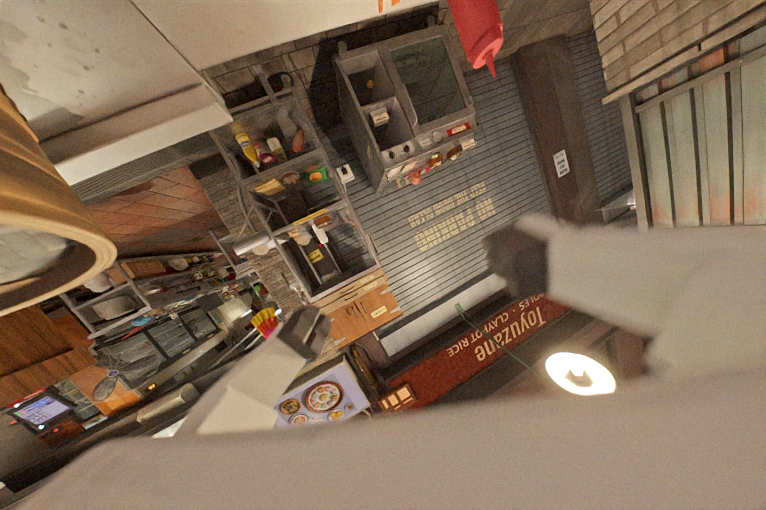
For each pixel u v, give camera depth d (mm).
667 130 898
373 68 1066
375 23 967
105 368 2198
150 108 247
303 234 1365
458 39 1323
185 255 2583
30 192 126
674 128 867
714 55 697
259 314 1641
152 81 227
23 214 115
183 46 210
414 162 1161
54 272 219
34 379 1592
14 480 2084
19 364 1608
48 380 1658
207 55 229
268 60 908
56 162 232
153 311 1916
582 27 1856
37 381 1602
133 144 259
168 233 2024
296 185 1324
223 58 241
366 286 1225
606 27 855
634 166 1022
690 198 918
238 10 204
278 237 1147
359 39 1013
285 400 1545
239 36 227
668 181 961
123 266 1895
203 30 206
